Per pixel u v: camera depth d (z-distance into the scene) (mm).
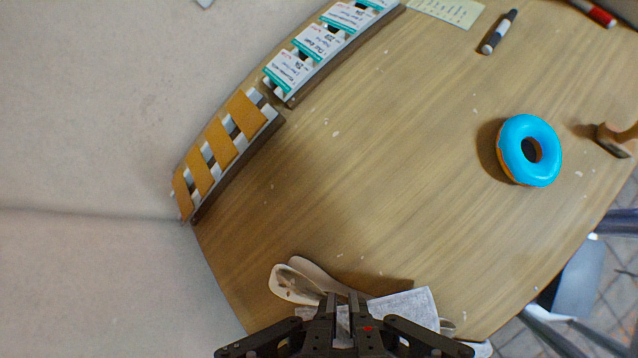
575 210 169
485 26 245
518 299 185
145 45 236
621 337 386
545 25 201
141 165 391
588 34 167
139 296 345
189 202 361
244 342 88
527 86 213
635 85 133
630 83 137
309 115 339
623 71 142
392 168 277
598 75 162
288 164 338
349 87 320
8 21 84
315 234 303
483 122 237
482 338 192
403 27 301
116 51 208
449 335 191
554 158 169
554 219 182
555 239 177
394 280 253
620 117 145
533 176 178
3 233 161
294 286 231
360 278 269
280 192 336
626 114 140
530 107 210
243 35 341
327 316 119
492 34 229
